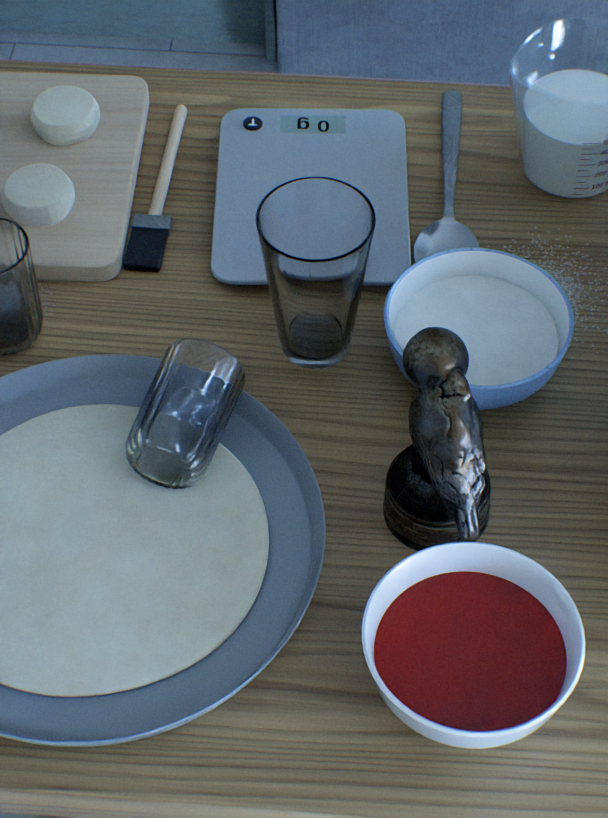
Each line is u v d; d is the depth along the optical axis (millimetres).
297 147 1373
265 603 1096
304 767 1021
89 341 1254
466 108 1433
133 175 1353
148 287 1292
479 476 1043
